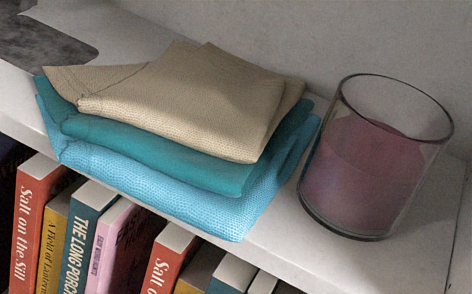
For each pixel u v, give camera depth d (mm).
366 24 517
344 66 543
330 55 544
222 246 395
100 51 530
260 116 449
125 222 503
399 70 524
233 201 393
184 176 391
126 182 386
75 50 517
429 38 500
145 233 576
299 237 398
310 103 528
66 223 508
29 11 556
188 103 447
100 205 479
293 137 473
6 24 523
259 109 459
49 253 537
